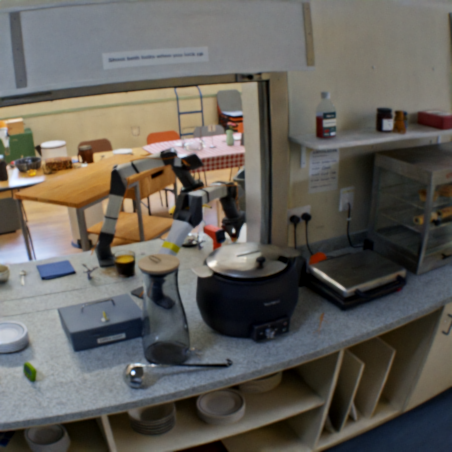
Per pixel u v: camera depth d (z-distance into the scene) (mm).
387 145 2005
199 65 1389
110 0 1246
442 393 2039
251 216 1991
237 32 1386
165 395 1287
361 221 2101
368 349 1869
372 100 1902
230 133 4804
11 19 1188
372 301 1642
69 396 1287
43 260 2207
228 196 2023
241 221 2069
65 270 2080
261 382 1701
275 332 1475
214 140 5139
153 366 1318
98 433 1570
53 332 1628
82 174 3283
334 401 1864
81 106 6652
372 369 1845
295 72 1753
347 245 2097
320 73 1785
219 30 1368
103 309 1610
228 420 1553
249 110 1823
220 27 1366
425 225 1670
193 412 1663
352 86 1849
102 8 1251
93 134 6838
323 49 1755
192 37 1353
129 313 1577
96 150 5393
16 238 4659
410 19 1832
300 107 1808
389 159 1814
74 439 1537
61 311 1608
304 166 1894
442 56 1954
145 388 1314
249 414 1619
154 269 1300
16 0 1386
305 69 1489
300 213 1957
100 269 2091
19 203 2989
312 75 1778
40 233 4751
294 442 1819
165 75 1367
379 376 1796
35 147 6179
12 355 1492
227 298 1457
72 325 1520
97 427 1604
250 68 1434
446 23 1903
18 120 6116
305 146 1865
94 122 6784
